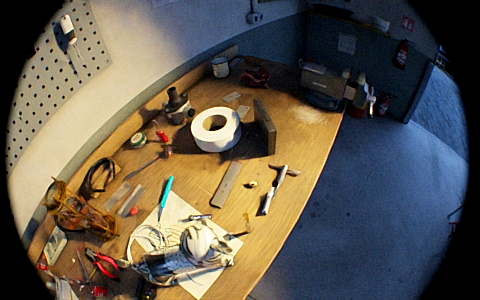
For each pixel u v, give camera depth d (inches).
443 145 54.47
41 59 9.21
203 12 26.80
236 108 27.03
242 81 31.69
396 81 57.14
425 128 63.29
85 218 12.15
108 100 21.31
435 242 31.63
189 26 26.41
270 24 45.97
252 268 14.12
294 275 40.35
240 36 38.60
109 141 23.25
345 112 74.64
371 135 64.97
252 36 42.23
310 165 19.77
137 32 19.65
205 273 14.13
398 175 51.88
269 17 43.77
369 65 62.34
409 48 41.57
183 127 25.88
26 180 12.19
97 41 14.84
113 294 12.34
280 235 15.67
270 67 34.28
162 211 18.09
